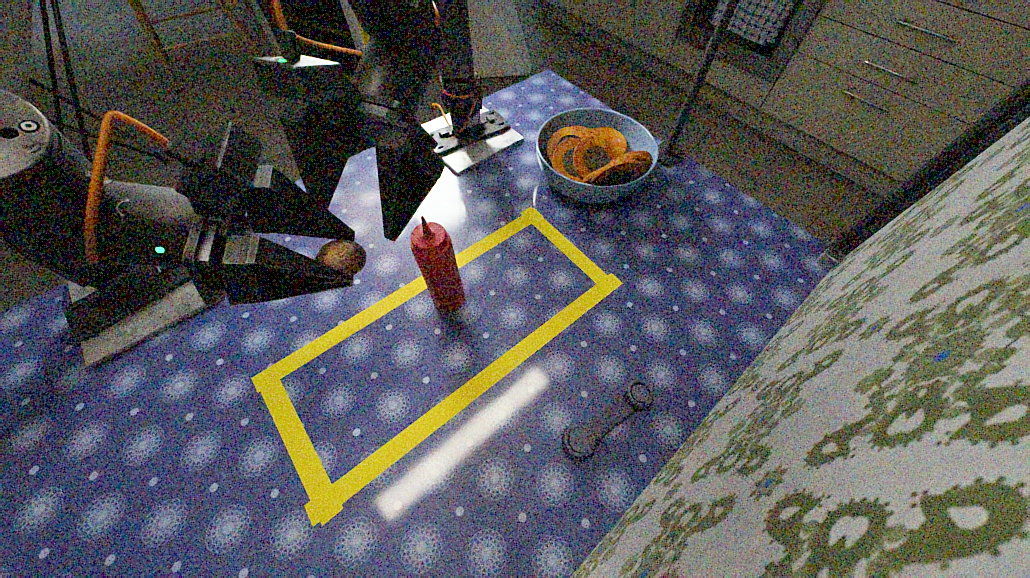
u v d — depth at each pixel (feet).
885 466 0.523
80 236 0.802
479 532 1.433
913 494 0.447
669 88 7.360
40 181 0.642
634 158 2.095
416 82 1.116
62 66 7.211
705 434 1.450
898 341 0.789
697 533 0.823
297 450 1.572
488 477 1.537
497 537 1.426
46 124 0.641
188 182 0.757
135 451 1.555
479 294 2.017
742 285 2.095
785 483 0.697
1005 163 1.166
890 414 0.609
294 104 1.096
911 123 4.965
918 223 1.426
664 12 6.609
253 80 7.123
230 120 6.430
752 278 2.123
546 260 2.154
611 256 2.182
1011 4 3.892
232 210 0.920
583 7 7.804
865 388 0.742
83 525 1.412
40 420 1.611
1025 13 3.858
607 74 7.585
